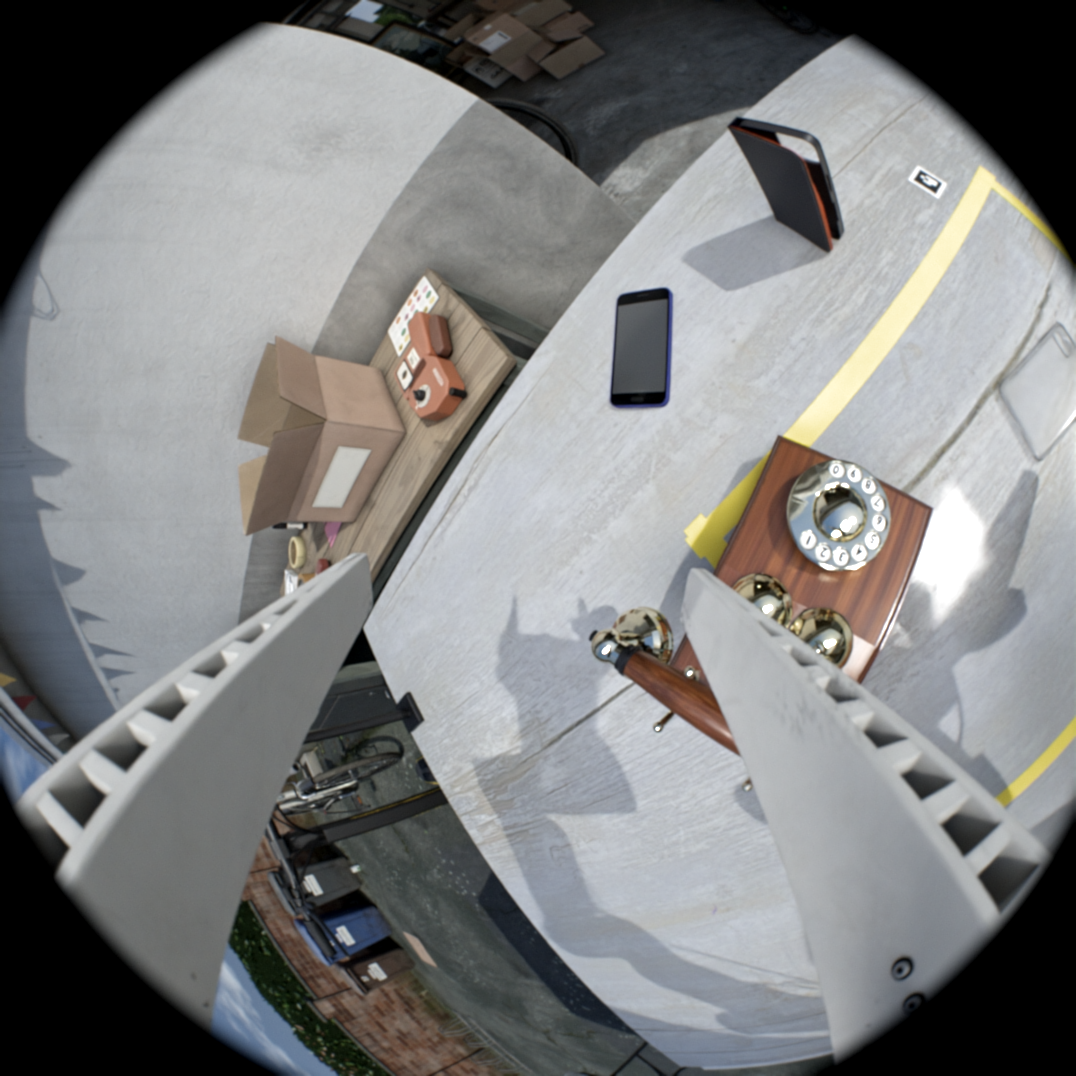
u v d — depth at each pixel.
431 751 0.705
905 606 0.277
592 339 0.480
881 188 0.224
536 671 0.542
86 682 1.055
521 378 0.552
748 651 0.069
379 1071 1.590
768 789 0.054
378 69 0.362
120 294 0.418
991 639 0.212
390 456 0.897
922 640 0.263
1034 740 0.152
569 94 1.507
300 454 0.734
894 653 0.281
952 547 0.246
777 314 0.340
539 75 1.651
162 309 0.533
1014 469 0.194
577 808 0.502
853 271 0.279
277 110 0.336
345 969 2.452
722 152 0.338
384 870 2.944
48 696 0.858
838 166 0.250
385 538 0.920
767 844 0.340
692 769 0.405
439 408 0.737
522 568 0.554
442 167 0.659
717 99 0.999
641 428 0.445
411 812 0.883
